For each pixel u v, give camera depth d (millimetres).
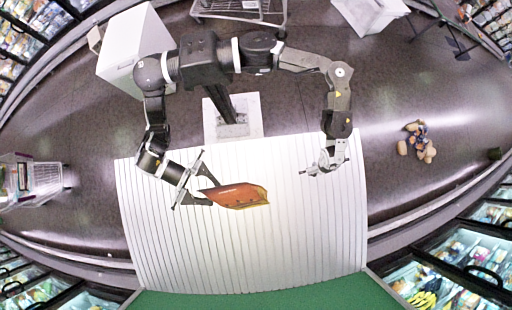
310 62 415
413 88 1662
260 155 878
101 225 1607
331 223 864
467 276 471
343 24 1693
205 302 775
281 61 441
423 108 1652
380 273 1089
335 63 392
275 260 869
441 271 707
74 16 1141
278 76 1663
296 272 854
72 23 1225
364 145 1635
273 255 859
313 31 1686
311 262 856
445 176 1617
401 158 1629
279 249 860
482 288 296
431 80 1669
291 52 424
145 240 862
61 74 1695
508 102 1683
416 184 1616
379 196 1614
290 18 1694
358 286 721
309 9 1701
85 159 1638
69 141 1648
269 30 1686
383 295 585
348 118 432
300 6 1703
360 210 866
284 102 1652
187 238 863
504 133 1643
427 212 1394
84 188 1624
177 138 1642
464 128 1643
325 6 1705
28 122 1672
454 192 1401
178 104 1655
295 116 1647
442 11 918
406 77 1667
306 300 721
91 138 1647
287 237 862
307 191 871
